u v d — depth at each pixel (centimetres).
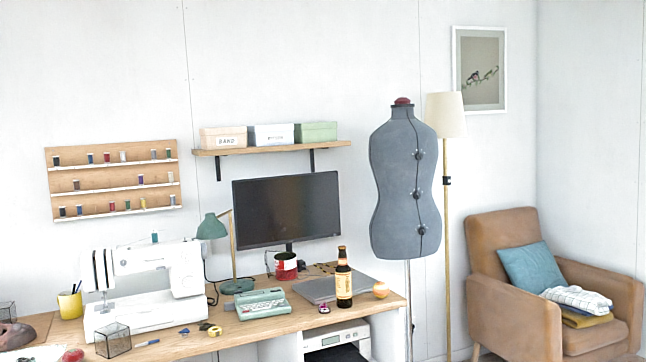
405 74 250.6
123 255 163.1
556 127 277.1
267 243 212.1
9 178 184.6
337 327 204.7
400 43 247.6
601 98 250.0
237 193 204.6
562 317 235.3
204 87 210.5
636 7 229.2
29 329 163.7
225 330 164.4
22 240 188.3
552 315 211.4
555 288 243.0
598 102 251.7
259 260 228.1
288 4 222.1
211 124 213.2
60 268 194.6
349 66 237.4
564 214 277.8
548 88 279.6
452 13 258.7
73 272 196.6
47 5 184.3
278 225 213.3
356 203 246.1
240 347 228.4
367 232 250.3
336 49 233.7
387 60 245.5
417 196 216.8
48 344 160.6
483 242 262.7
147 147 202.3
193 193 212.9
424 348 272.3
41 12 183.7
